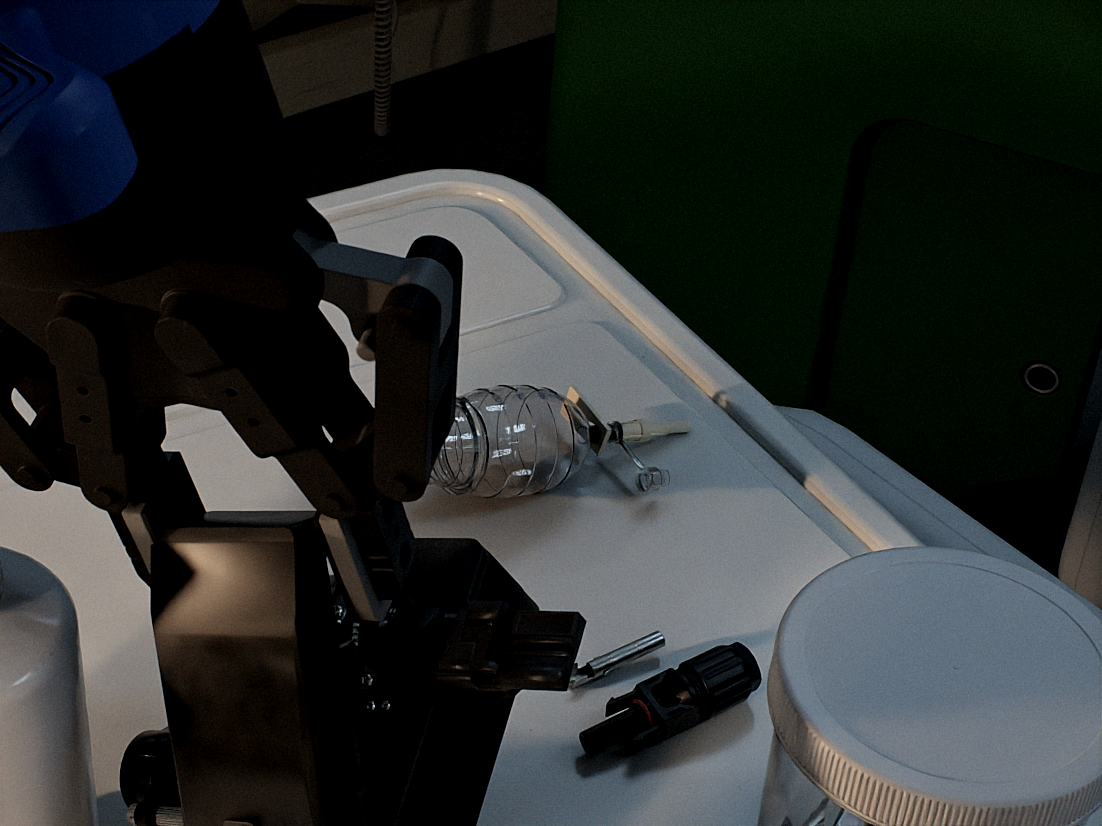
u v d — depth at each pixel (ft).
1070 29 5.069
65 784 1.799
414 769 1.778
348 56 7.563
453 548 1.890
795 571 2.360
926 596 1.871
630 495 2.438
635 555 2.362
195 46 1.370
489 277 2.742
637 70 5.660
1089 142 5.212
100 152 1.206
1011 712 1.771
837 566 1.892
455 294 1.537
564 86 5.792
